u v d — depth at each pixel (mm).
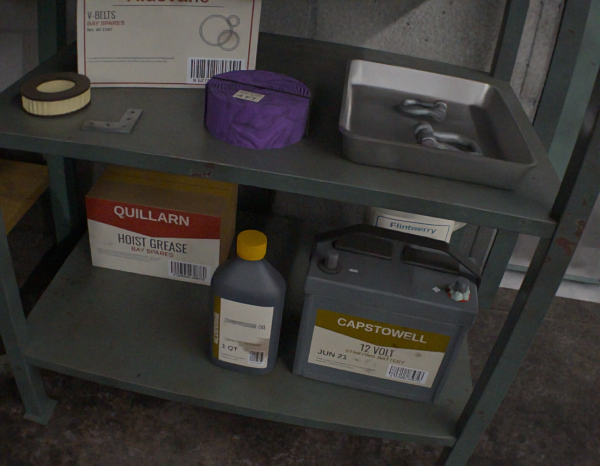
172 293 1020
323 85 840
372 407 866
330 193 622
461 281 776
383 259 836
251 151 647
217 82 672
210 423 1005
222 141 659
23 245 1331
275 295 802
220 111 644
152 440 956
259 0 720
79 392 1013
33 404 926
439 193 622
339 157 660
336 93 820
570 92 1189
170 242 1002
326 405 860
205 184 1039
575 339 1290
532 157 638
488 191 641
